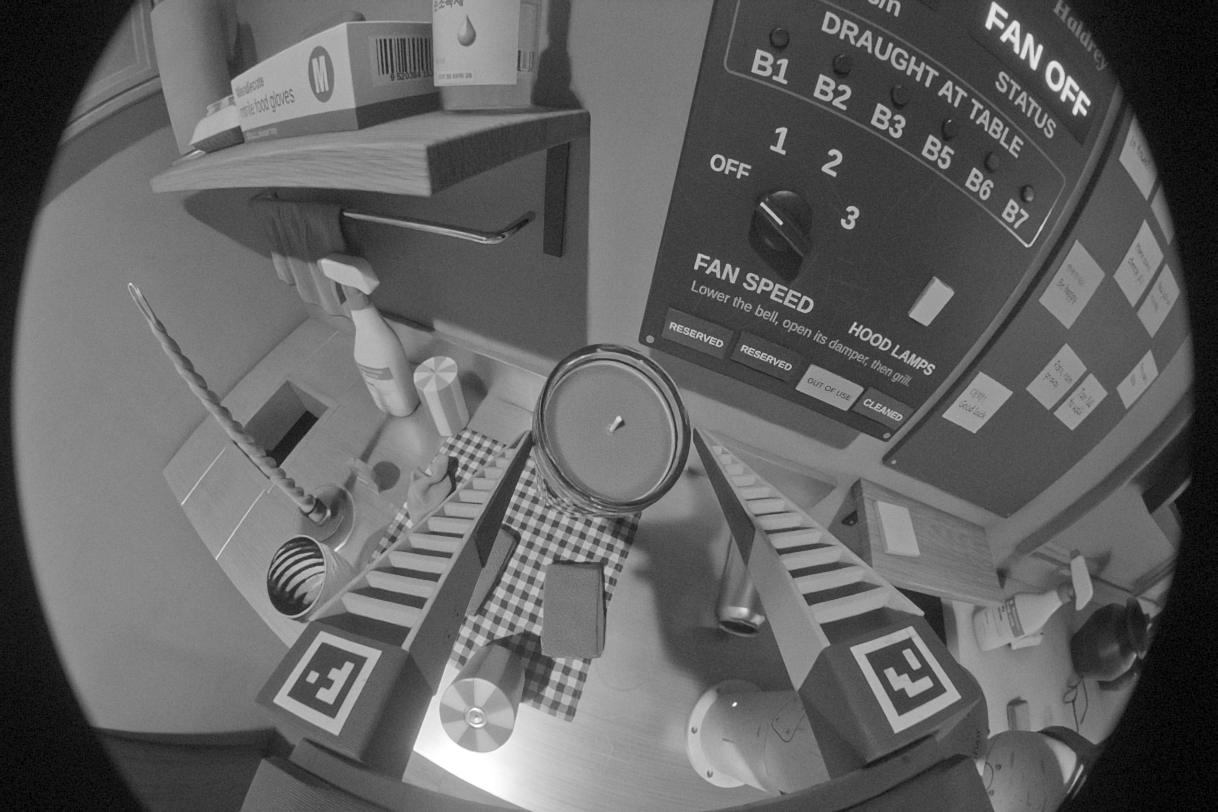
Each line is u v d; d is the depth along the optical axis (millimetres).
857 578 67
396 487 445
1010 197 116
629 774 268
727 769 233
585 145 287
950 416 302
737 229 222
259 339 542
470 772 247
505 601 378
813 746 152
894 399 251
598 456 165
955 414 297
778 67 143
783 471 464
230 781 307
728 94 165
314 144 133
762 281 240
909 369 230
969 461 325
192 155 220
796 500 497
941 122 117
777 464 459
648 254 344
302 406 578
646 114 252
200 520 319
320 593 225
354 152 125
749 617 343
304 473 422
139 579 271
